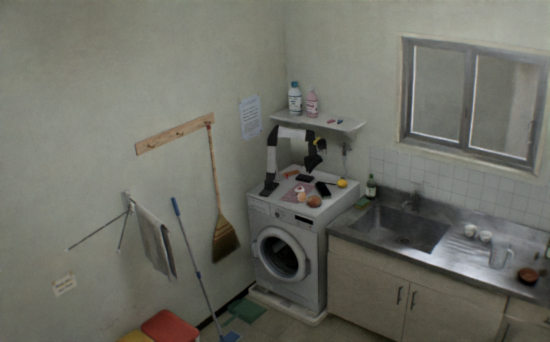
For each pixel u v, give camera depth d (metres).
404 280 2.592
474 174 2.602
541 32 2.030
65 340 2.235
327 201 2.935
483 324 2.330
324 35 2.913
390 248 2.569
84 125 2.086
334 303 3.073
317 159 2.908
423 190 2.884
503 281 2.194
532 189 2.383
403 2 2.473
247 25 2.807
